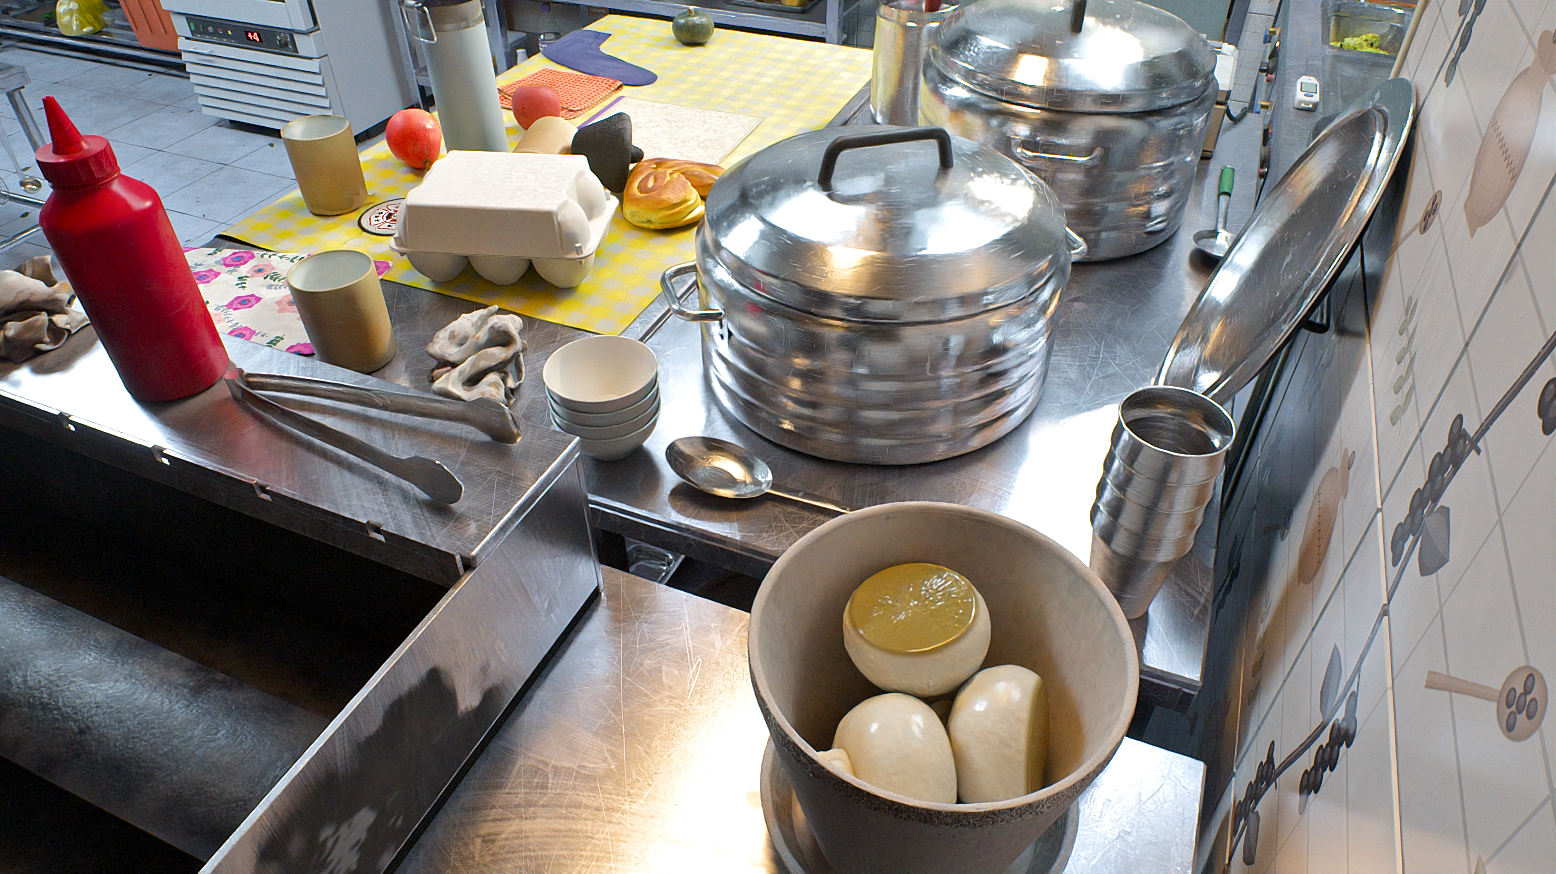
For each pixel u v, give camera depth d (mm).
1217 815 732
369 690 556
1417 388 531
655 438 911
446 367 956
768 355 841
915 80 1400
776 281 799
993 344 814
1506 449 393
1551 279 392
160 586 793
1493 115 522
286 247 1177
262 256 1159
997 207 840
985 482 867
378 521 643
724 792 671
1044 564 594
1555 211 406
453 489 645
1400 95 725
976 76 1082
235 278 1122
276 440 705
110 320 686
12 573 802
